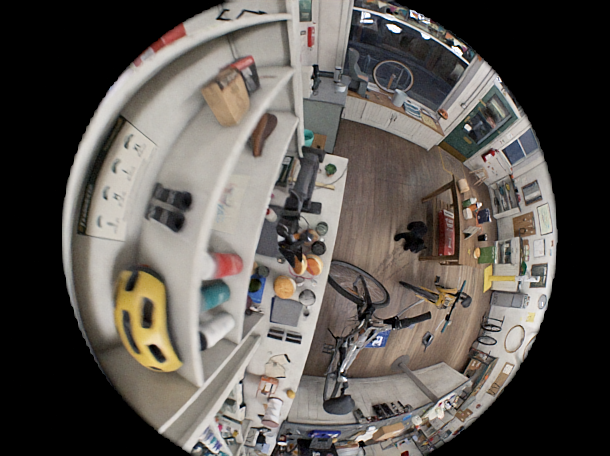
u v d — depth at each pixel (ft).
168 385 0.346
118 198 0.439
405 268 5.366
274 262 2.787
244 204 1.685
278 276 2.665
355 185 5.876
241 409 1.863
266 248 2.812
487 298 4.867
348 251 5.481
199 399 0.605
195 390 0.483
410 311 5.077
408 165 6.098
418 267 5.361
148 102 0.321
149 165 0.678
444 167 6.176
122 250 0.540
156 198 0.626
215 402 0.658
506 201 4.369
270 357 2.475
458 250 3.177
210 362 0.916
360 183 5.892
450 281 5.218
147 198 0.766
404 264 5.391
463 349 4.376
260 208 1.675
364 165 6.033
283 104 1.798
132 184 0.555
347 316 5.114
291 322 2.575
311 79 2.707
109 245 0.391
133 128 0.333
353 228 5.608
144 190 0.708
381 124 5.948
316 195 2.981
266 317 2.624
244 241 1.620
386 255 5.452
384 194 5.828
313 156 1.707
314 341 4.959
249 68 0.627
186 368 0.566
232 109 0.697
